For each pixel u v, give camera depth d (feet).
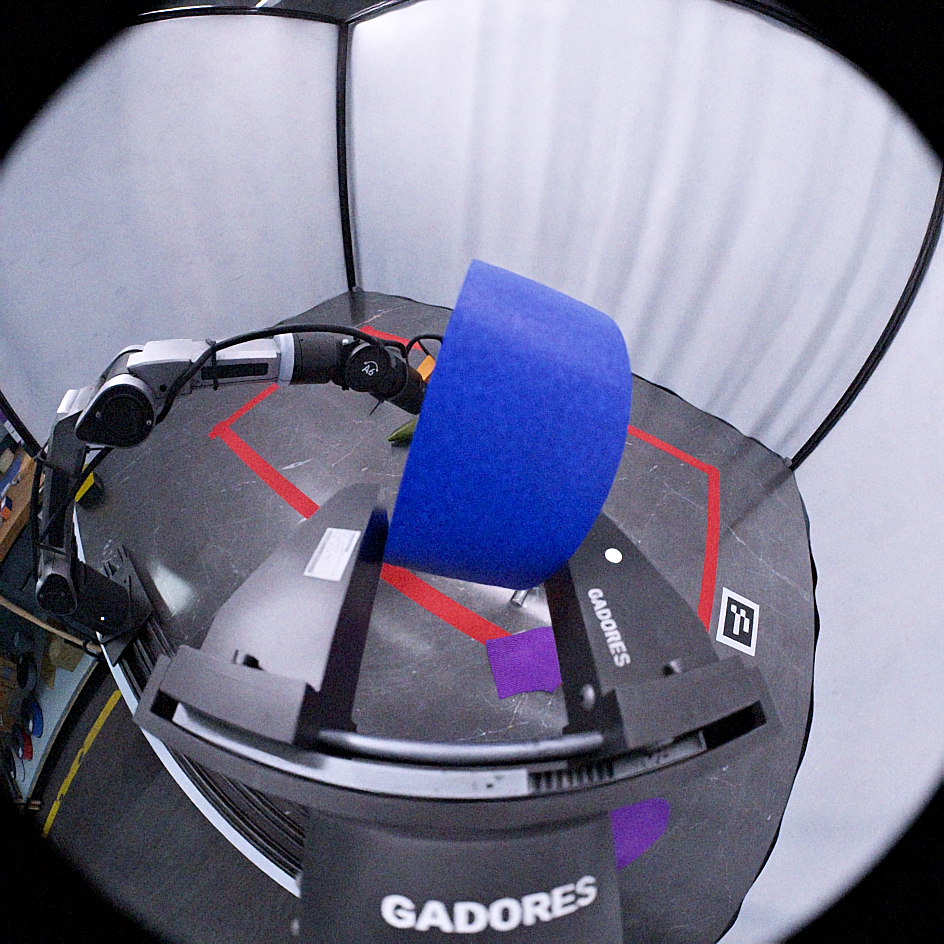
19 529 0.838
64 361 0.866
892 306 0.608
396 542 0.261
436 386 0.208
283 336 0.832
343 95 1.383
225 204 1.436
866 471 0.992
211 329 1.995
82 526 1.051
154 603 0.941
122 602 0.780
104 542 1.042
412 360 2.200
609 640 0.200
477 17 0.625
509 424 0.219
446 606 1.158
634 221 1.555
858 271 0.714
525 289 0.249
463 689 0.961
